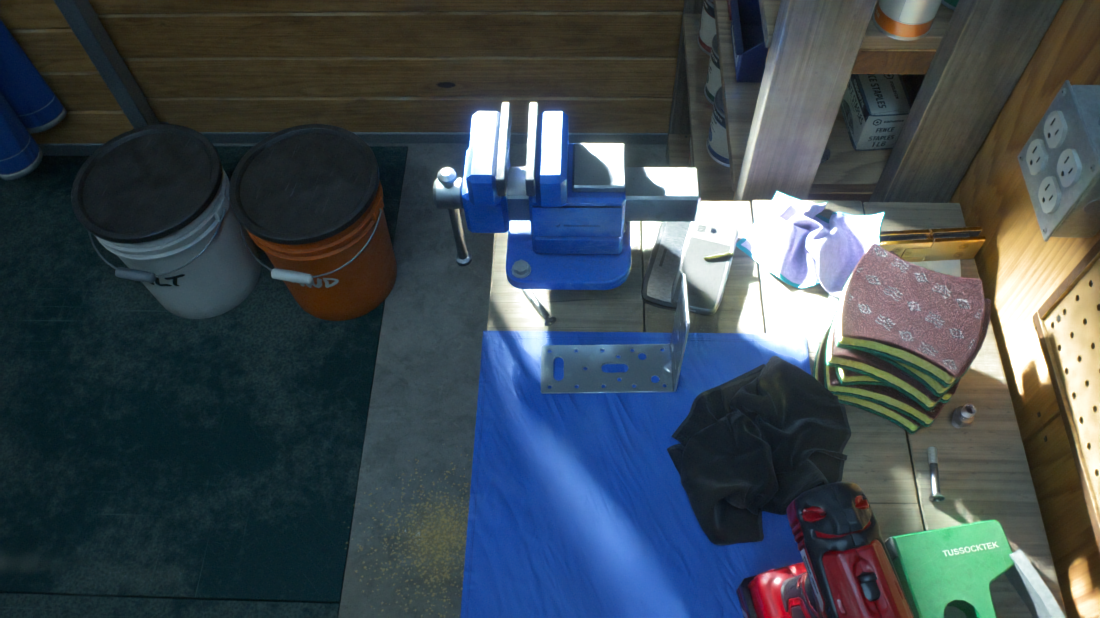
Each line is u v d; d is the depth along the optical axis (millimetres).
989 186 1047
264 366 2019
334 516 1831
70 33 1971
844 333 832
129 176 1853
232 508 1845
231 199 1803
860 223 1068
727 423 916
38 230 2241
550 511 904
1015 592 851
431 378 1993
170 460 1904
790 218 1036
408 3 1965
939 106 1008
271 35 2053
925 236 1027
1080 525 843
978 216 1077
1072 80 866
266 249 1834
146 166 1866
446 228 2211
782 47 940
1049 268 908
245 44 2079
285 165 1858
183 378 2008
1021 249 968
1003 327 1009
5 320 2101
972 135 1048
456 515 1826
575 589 862
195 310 2048
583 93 2192
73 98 2153
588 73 2134
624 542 885
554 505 907
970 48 933
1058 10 892
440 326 2063
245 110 2273
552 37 2038
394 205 2253
